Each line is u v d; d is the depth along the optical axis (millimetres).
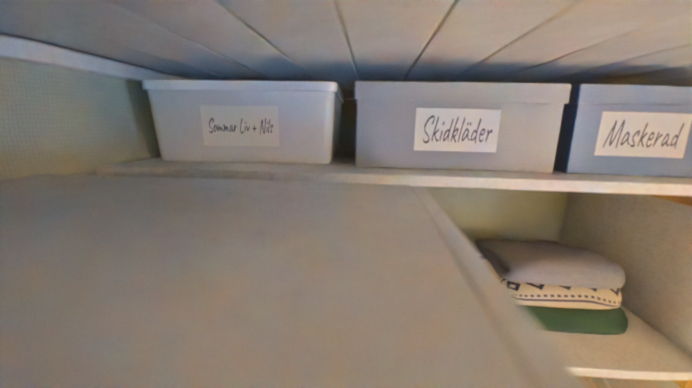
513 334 129
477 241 925
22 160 456
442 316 137
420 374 104
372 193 384
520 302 693
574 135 581
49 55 475
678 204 667
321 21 366
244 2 312
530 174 574
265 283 163
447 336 124
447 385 100
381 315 137
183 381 100
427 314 138
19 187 386
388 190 404
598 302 681
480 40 432
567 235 1046
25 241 212
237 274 172
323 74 751
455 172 579
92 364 106
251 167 595
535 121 581
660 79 704
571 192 1033
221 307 140
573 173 598
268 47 495
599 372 591
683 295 647
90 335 120
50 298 145
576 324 674
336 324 130
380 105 592
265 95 612
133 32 422
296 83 599
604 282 668
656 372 582
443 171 588
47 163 492
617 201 837
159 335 121
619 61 546
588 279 669
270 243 217
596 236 911
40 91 477
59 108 508
